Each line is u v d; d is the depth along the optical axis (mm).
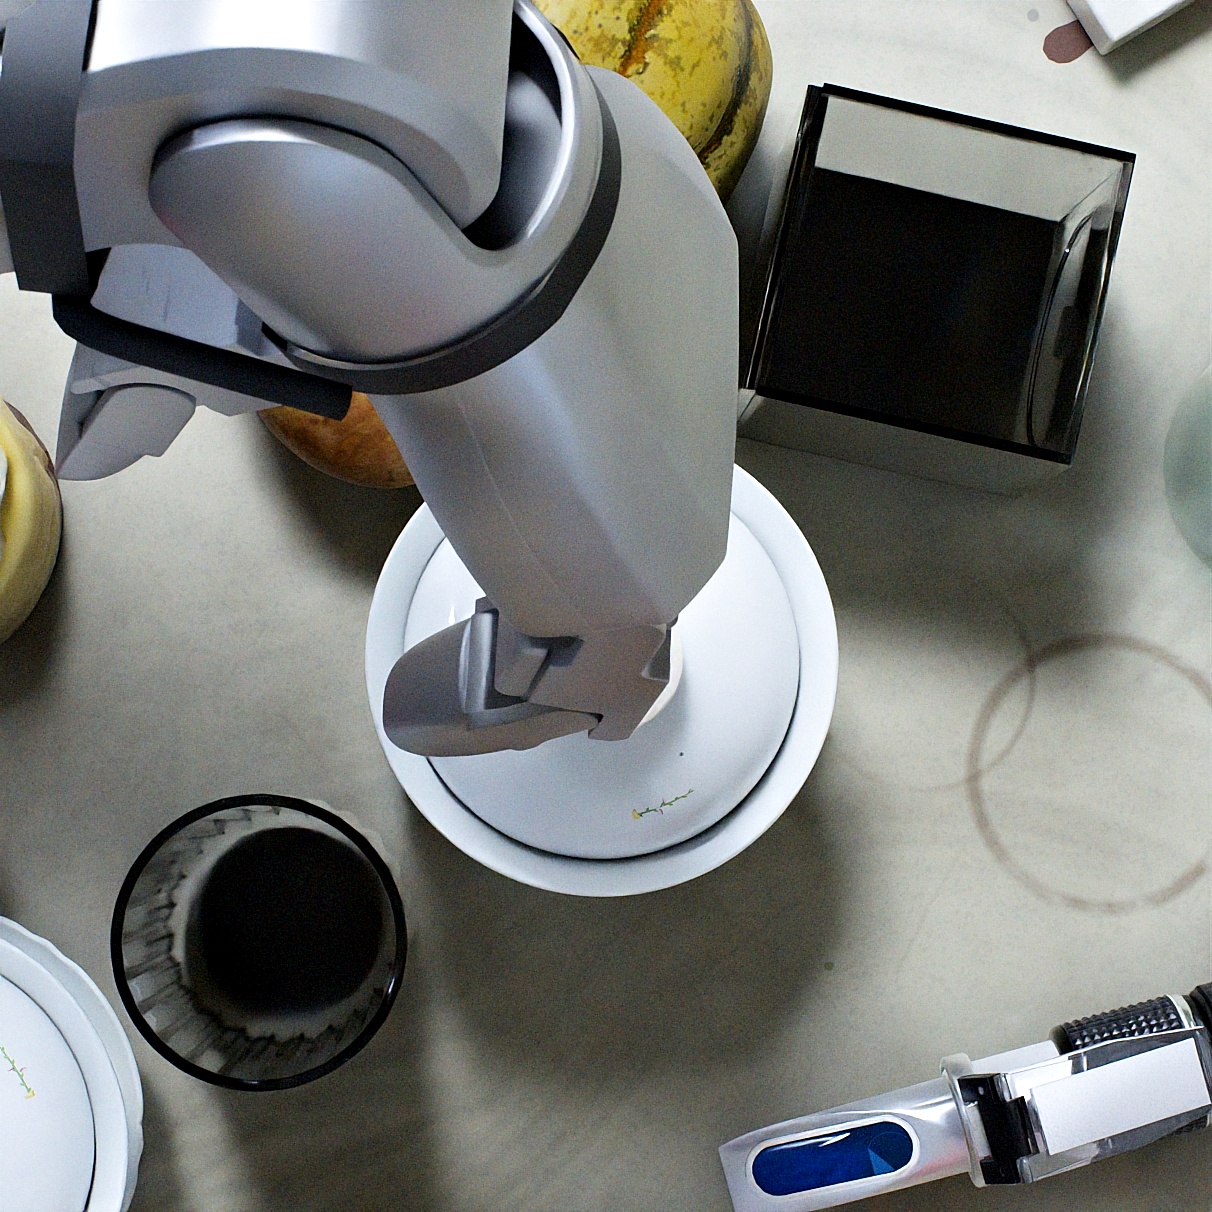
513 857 674
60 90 366
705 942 747
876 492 756
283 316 409
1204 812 754
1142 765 754
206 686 746
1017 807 752
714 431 475
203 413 751
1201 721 756
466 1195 740
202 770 745
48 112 366
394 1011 742
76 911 741
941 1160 715
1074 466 759
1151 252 764
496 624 540
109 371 465
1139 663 756
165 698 746
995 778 753
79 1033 666
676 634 652
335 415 419
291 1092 740
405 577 677
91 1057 666
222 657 747
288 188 376
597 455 438
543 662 505
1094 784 753
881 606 754
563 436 433
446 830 670
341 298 399
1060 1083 695
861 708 752
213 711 746
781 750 683
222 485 750
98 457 499
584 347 431
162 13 370
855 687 753
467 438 436
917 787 752
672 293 461
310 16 366
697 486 465
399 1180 740
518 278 409
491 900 745
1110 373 761
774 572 679
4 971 669
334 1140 740
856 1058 746
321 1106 740
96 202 393
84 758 744
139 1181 737
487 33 385
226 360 411
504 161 427
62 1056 665
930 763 752
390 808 746
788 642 675
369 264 392
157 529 749
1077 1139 695
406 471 715
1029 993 749
